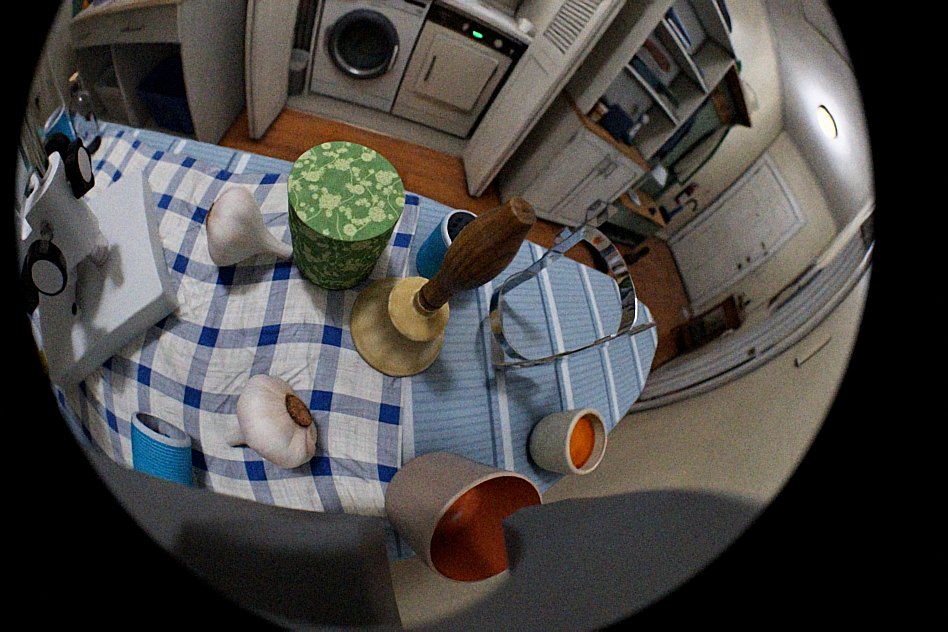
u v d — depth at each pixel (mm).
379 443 143
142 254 102
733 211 2095
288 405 106
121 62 440
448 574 51
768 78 922
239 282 163
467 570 57
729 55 778
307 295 186
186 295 132
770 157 1508
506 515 101
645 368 294
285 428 93
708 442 177
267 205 209
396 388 174
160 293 101
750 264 1711
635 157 1337
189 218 162
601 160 1376
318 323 178
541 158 1469
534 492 96
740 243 1926
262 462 97
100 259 70
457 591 71
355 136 1556
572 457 144
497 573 51
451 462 120
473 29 1355
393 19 1287
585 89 1195
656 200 2176
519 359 177
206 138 947
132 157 143
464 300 246
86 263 59
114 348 63
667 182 2041
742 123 1245
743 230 1906
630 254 2184
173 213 155
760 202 1678
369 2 1190
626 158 1352
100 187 104
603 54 1081
